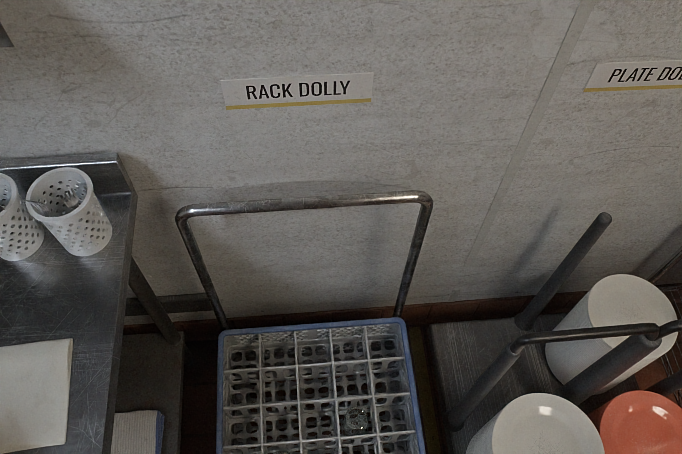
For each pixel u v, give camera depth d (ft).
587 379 4.341
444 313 6.297
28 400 3.002
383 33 2.965
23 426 2.927
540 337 3.394
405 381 5.066
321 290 5.596
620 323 4.653
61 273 3.413
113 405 3.114
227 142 3.596
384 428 5.826
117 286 3.376
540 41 3.099
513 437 4.275
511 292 6.060
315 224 4.532
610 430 4.531
